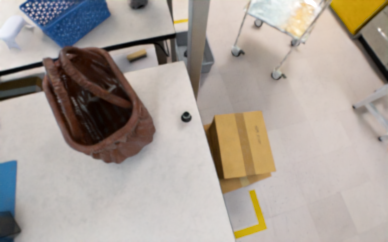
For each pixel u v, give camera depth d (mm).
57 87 277
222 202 491
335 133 1417
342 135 1412
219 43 1715
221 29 1780
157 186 503
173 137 554
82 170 513
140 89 609
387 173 1306
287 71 1620
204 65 1436
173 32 701
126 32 698
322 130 1425
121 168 518
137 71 634
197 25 568
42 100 589
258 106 1489
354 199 1238
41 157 523
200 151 540
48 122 562
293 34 1179
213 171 520
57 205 477
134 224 467
